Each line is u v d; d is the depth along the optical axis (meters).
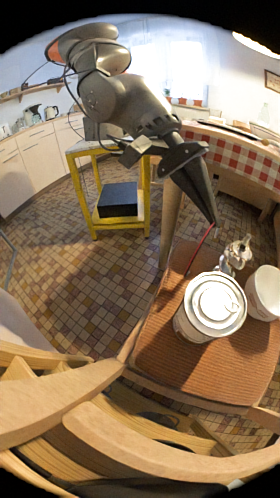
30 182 1.332
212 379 0.216
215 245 1.004
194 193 0.250
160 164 0.253
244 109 0.773
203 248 0.405
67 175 1.784
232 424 0.341
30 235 1.162
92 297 0.820
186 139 0.291
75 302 0.803
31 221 1.289
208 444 0.163
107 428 0.066
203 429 0.266
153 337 0.279
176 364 0.244
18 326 0.448
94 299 0.813
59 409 0.056
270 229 1.108
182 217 1.185
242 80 0.462
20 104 0.764
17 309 0.603
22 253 1.042
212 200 0.239
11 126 0.906
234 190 1.235
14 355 0.186
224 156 0.268
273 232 1.085
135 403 0.435
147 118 0.177
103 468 0.066
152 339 0.277
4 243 1.138
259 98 0.538
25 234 1.179
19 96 0.640
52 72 0.651
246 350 0.237
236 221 1.160
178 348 0.261
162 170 0.258
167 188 0.491
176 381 0.225
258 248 0.977
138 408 0.421
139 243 1.035
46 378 0.083
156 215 1.206
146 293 0.825
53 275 0.911
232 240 1.029
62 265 0.955
